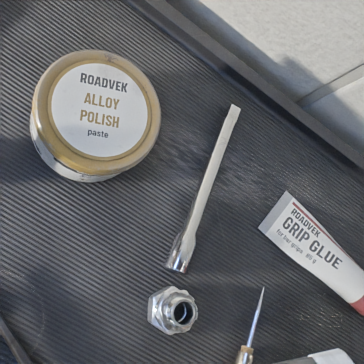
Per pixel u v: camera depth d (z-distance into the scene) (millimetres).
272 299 394
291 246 404
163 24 398
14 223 327
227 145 390
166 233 369
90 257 343
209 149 396
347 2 340
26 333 318
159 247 364
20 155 337
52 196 340
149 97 329
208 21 428
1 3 350
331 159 447
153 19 397
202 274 374
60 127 301
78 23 371
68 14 369
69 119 304
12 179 332
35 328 321
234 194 398
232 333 375
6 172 331
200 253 377
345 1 340
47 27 361
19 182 333
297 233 408
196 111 398
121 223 356
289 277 405
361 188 452
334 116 459
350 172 452
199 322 366
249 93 422
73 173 324
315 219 418
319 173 436
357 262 435
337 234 432
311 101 461
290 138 430
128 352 342
